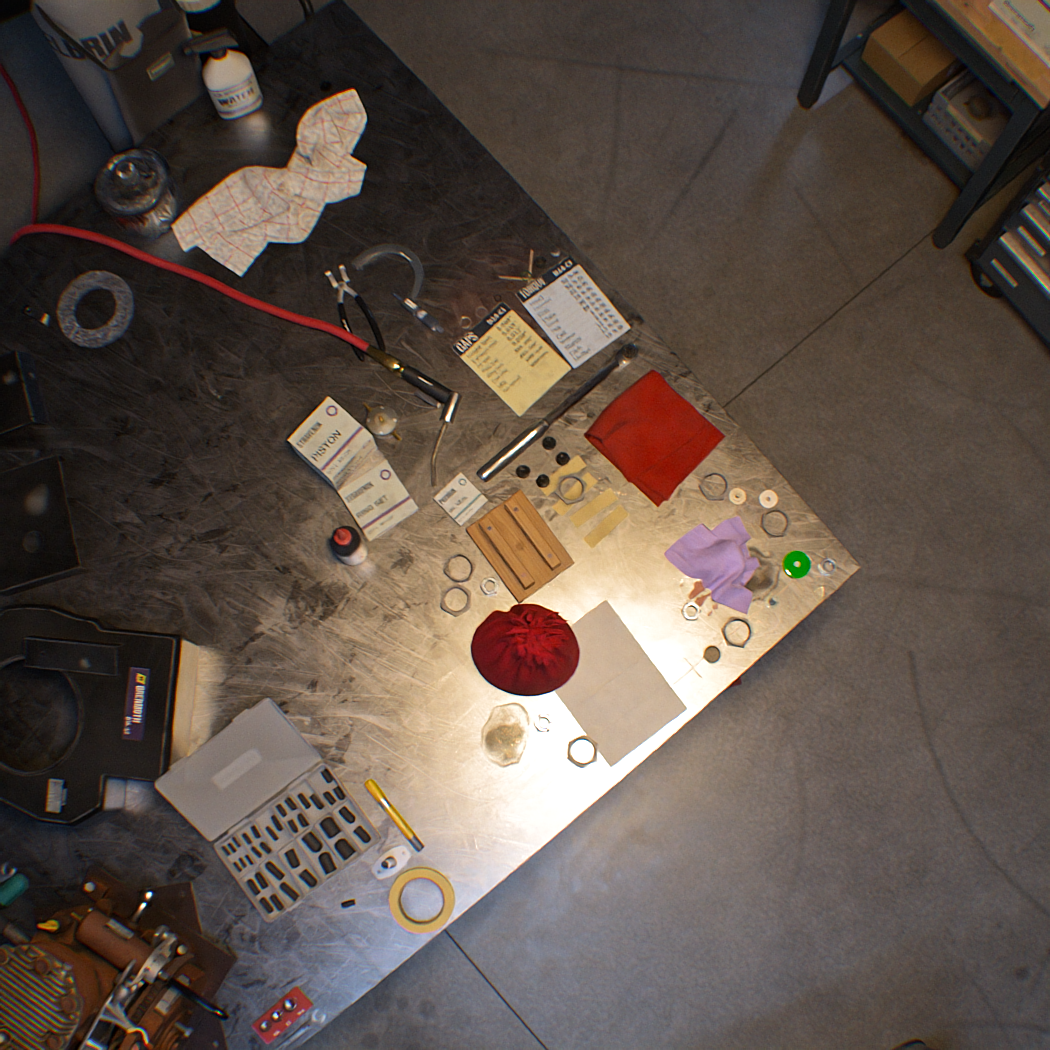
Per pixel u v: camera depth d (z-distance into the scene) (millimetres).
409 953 2213
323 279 2424
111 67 2347
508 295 2417
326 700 2289
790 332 3349
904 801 3142
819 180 3425
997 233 3043
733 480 2356
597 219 3402
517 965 3077
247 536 2339
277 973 2206
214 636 2308
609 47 3495
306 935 2218
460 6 3519
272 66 2505
